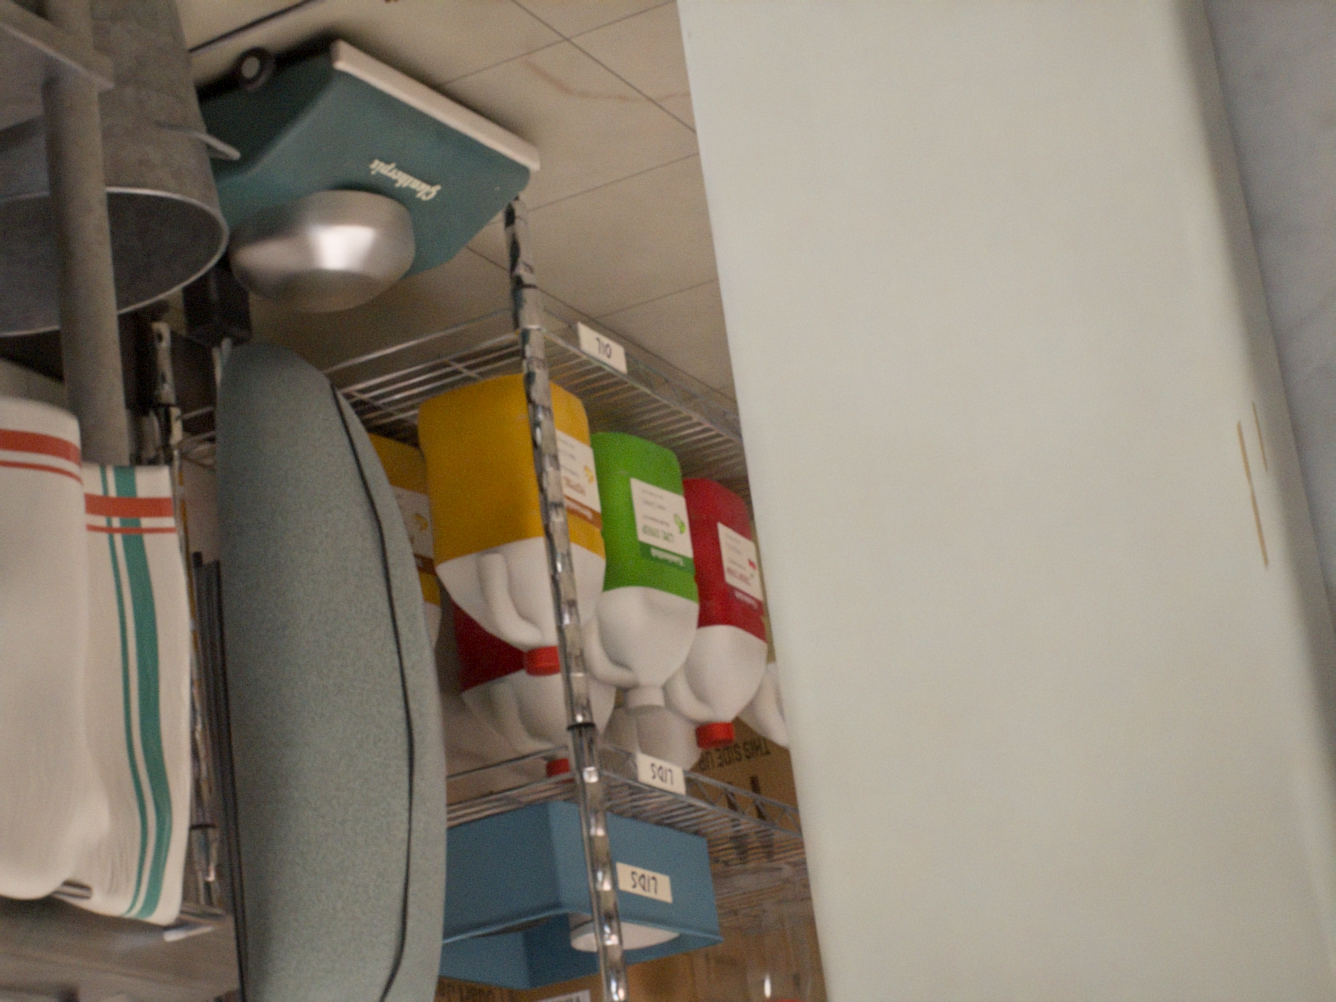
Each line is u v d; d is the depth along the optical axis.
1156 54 0.331
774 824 3.370
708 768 4.145
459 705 3.836
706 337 3.694
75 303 2.338
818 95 0.347
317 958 2.745
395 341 3.579
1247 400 0.319
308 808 2.763
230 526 2.859
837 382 0.338
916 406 0.333
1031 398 0.328
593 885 2.992
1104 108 0.331
